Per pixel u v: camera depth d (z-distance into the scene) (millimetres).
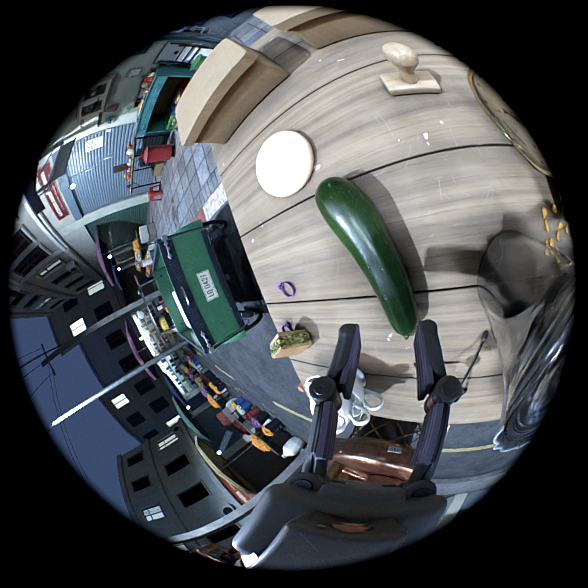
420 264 156
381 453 305
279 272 298
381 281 151
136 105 772
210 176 1561
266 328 1938
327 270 237
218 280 1179
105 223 3312
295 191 208
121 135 1199
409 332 162
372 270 152
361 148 142
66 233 1813
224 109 160
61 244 1786
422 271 157
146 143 1898
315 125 155
